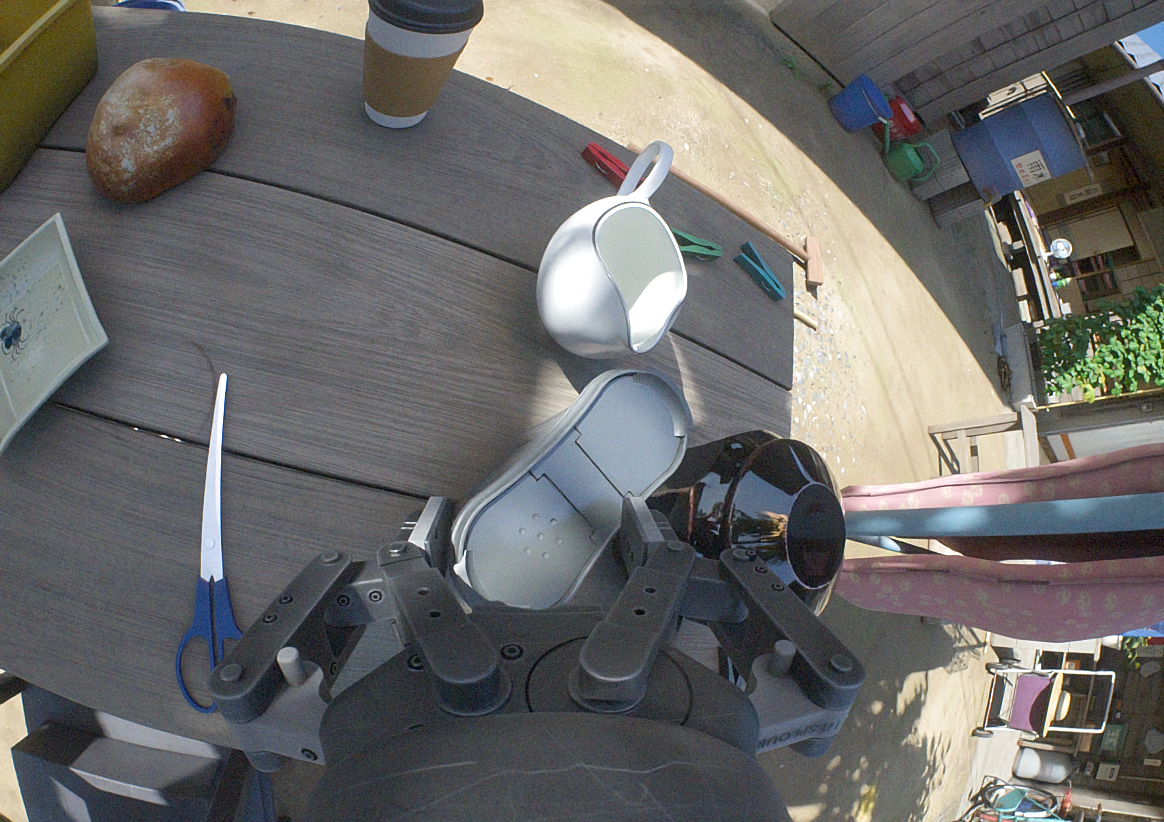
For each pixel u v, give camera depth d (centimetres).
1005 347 277.2
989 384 244.8
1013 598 41.5
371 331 23.9
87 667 14.1
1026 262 413.6
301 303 22.0
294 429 21.6
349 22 70.8
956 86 163.4
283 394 21.4
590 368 30.5
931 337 191.8
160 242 17.6
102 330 14.4
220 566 18.8
